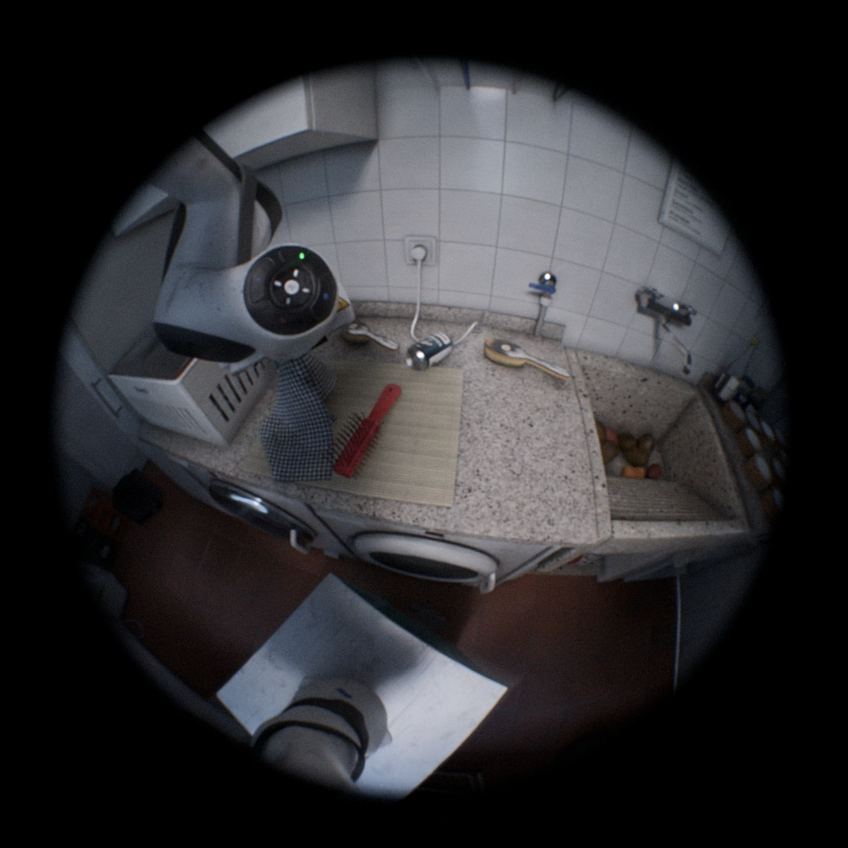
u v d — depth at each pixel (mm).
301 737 123
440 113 347
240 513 976
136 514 1174
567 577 1130
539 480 492
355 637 378
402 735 258
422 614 1072
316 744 120
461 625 1034
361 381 655
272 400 631
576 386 676
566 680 795
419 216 587
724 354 568
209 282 149
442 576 928
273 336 172
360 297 816
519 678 843
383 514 460
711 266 396
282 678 311
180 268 141
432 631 1020
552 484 485
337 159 466
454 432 559
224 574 1121
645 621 891
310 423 536
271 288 157
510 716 718
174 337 157
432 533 554
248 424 586
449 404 605
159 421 557
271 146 257
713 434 567
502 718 716
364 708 256
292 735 125
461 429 568
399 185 523
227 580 1103
